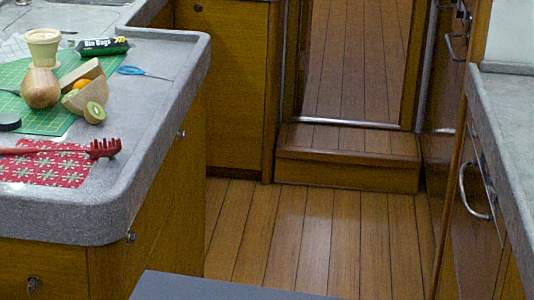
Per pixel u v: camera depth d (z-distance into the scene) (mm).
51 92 1976
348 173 3611
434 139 3175
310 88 4218
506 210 1727
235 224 3337
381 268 3079
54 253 1638
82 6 2875
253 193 3578
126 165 1709
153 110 2052
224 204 3482
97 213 1574
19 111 2014
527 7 2314
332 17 5399
